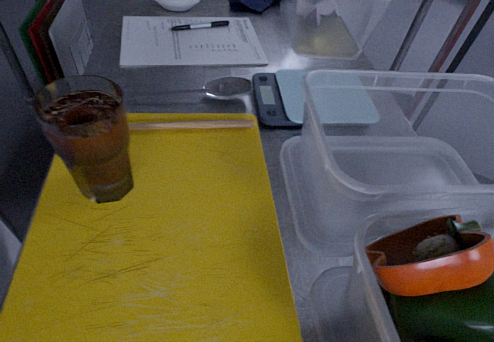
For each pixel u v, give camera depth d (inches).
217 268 15.20
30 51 51.47
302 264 16.28
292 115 22.51
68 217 16.12
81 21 62.54
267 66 27.61
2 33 48.66
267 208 17.66
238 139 20.88
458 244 10.18
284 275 15.31
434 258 9.25
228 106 23.67
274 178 19.71
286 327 13.83
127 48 27.00
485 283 10.17
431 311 10.26
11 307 13.26
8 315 13.07
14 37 90.27
